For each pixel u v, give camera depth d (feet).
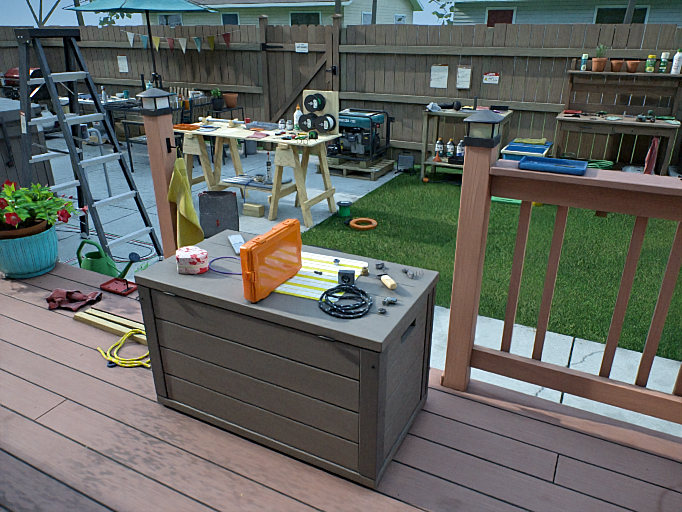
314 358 5.110
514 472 5.635
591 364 9.749
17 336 8.119
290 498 5.321
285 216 17.440
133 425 6.298
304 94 16.655
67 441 6.053
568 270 13.560
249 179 18.002
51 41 31.151
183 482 5.507
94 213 12.430
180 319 5.841
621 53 18.424
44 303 9.093
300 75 24.615
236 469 5.670
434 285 5.892
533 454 5.872
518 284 6.304
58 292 8.906
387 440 5.514
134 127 28.258
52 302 8.908
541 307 6.275
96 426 6.282
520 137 21.097
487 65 20.693
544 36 19.438
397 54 22.166
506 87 20.663
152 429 6.235
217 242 6.814
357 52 22.800
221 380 5.895
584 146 20.143
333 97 16.232
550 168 5.405
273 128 17.499
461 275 6.285
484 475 5.597
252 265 5.088
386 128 22.419
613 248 14.882
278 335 5.224
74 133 13.925
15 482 5.505
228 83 26.607
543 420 6.383
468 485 5.474
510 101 20.686
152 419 6.395
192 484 5.483
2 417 6.425
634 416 8.440
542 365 6.427
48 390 6.915
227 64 26.242
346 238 15.621
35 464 5.733
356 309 5.188
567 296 12.188
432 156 22.133
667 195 5.138
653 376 9.414
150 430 6.219
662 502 5.279
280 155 15.904
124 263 13.931
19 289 9.581
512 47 20.056
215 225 15.375
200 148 17.301
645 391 5.967
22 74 11.964
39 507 5.218
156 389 6.530
